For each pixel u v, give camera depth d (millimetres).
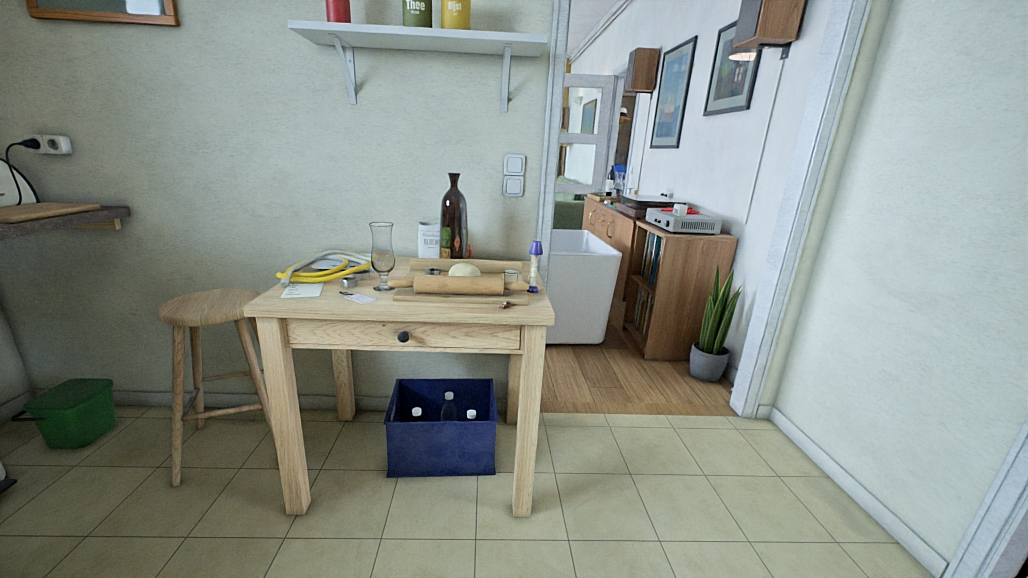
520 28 1501
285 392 1259
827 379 1736
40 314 1795
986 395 1190
